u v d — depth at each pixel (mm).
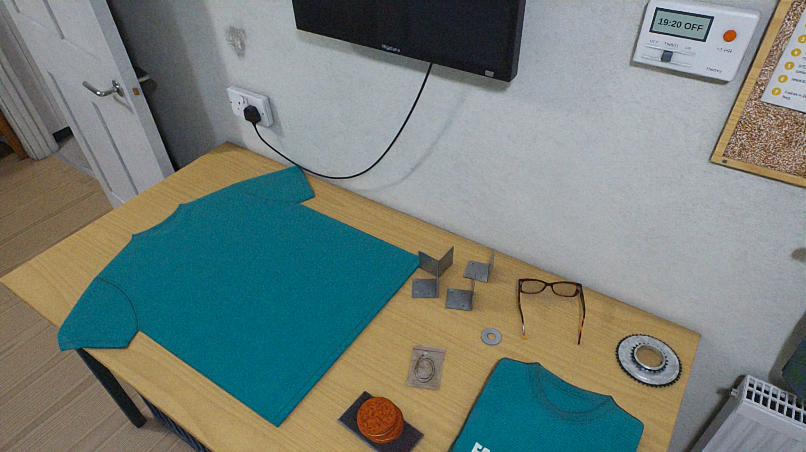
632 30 845
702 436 1242
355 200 1493
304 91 1386
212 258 1323
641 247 1076
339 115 1363
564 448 900
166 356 1110
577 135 1010
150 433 1780
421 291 1225
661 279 1094
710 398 1210
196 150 1915
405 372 1065
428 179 1315
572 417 945
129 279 1276
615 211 1061
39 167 3017
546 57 954
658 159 947
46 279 1290
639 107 911
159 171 1707
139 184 2023
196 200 1505
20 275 1302
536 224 1200
